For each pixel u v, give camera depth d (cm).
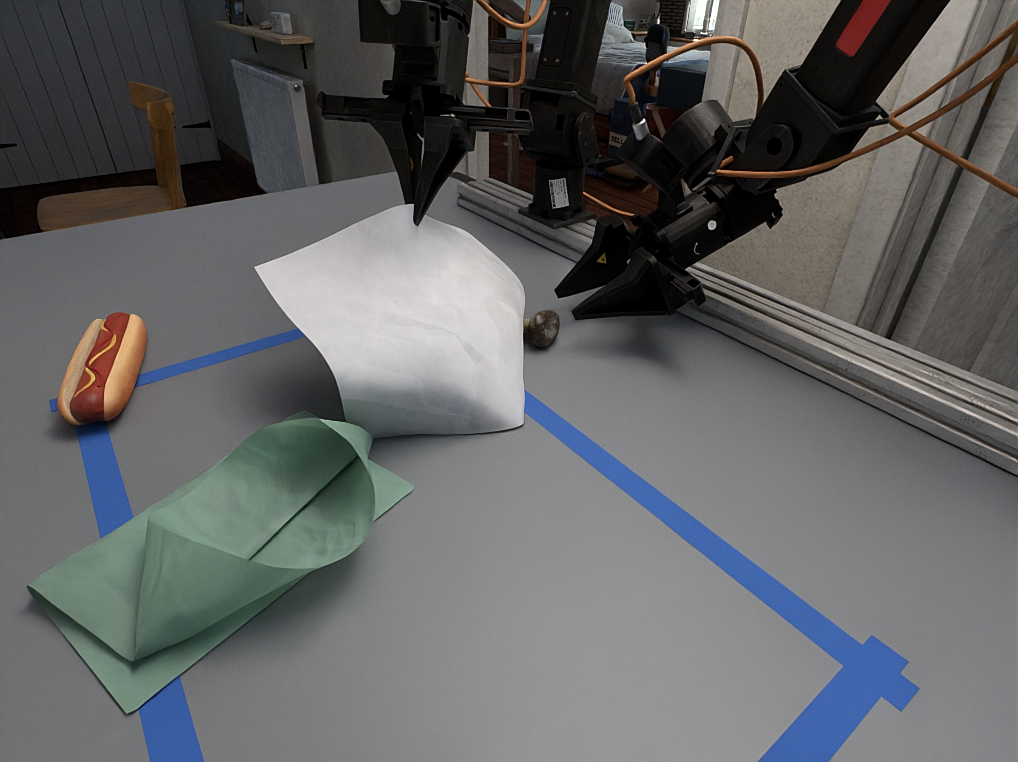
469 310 45.7
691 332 58.1
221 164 410.7
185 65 379.8
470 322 45.0
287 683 29.1
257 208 85.8
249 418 46.1
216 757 26.4
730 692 29.1
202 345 54.8
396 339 41.2
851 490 40.6
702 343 56.4
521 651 30.7
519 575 34.5
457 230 56.3
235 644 30.8
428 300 44.7
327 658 30.2
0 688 28.7
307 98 250.6
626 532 37.3
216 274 67.4
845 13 41.0
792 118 45.7
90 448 43.0
